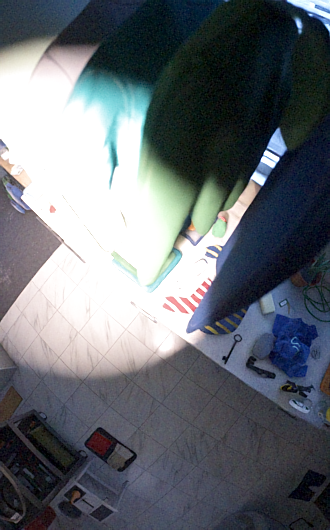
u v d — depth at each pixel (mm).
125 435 1376
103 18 158
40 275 1848
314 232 118
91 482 1193
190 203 229
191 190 200
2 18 109
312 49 77
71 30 153
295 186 117
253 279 165
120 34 130
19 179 1109
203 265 836
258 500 1080
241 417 1405
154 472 1251
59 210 526
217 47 102
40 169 378
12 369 1468
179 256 849
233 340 779
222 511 1063
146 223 223
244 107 160
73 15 184
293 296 828
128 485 1197
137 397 1490
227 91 125
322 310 789
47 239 1976
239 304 208
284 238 131
